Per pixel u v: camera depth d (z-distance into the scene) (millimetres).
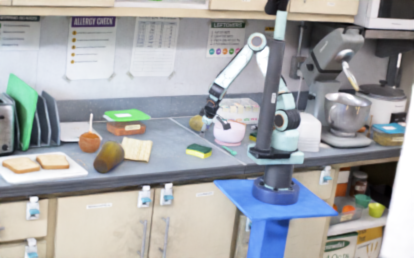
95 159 2725
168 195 2879
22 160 2693
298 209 2692
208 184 2988
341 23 3614
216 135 3230
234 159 3065
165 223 2936
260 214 2610
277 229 2774
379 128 3484
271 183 2727
